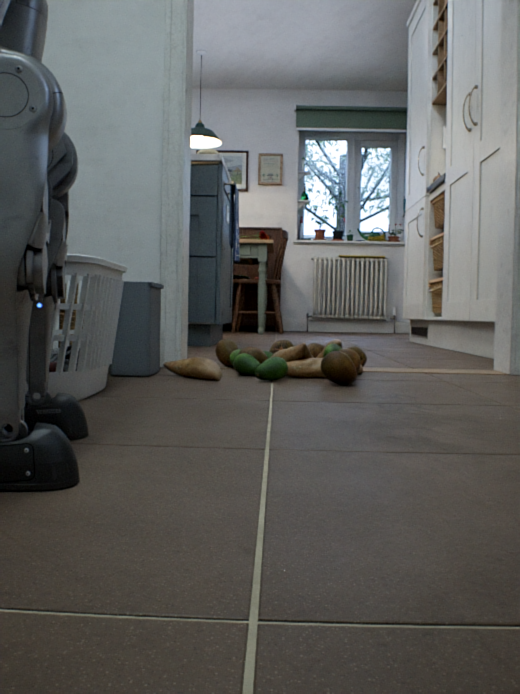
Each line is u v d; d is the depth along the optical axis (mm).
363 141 6653
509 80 1924
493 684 287
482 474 684
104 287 1210
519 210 1875
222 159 3089
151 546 456
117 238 1931
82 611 354
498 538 483
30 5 773
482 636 332
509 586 395
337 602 371
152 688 280
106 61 1909
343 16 4764
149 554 441
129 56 1906
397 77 5985
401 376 1800
